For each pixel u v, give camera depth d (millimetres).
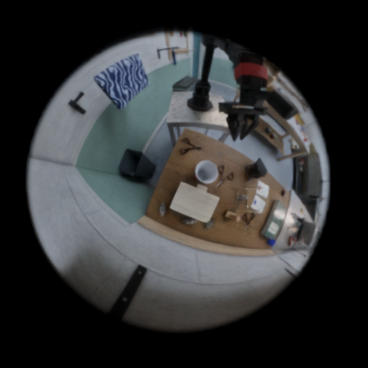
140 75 231
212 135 1263
